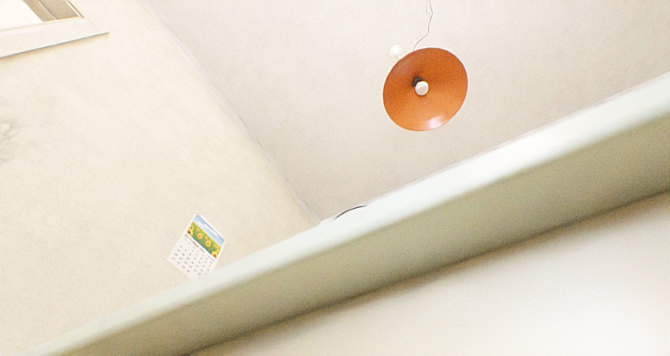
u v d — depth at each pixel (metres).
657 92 0.149
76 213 0.961
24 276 0.790
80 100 1.131
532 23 1.845
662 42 1.897
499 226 0.178
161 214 1.242
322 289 0.209
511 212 0.172
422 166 2.389
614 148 0.150
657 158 0.153
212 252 1.402
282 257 0.201
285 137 2.263
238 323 0.232
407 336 0.173
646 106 0.146
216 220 1.515
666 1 1.779
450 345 0.158
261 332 0.230
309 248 0.195
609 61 1.960
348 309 0.207
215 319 0.229
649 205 0.161
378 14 1.824
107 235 1.018
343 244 0.188
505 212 0.172
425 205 0.174
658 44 1.903
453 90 1.325
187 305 0.223
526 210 0.171
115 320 0.251
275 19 1.842
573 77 2.015
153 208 1.220
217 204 1.570
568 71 1.995
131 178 1.187
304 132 2.240
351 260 0.194
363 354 0.178
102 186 1.071
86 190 1.017
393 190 2.509
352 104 2.124
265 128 2.225
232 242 1.553
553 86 2.048
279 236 1.978
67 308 0.843
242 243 1.620
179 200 1.356
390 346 0.173
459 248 0.187
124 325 0.241
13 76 0.962
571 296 0.148
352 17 1.834
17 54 0.998
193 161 1.542
